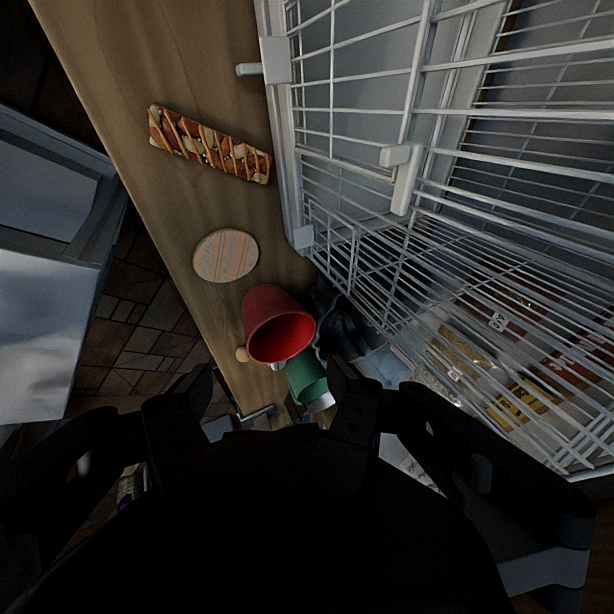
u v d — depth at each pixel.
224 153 0.226
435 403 0.084
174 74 0.189
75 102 0.700
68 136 0.652
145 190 0.227
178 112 0.204
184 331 1.409
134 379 1.465
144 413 0.078
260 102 0.225
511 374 0.106
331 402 0.720
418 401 0.085
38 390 0.361
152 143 0.200
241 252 0.304
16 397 0.352
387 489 0.051
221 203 0.265
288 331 0.383
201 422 2.133
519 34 0.297
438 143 0.321
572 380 0.321
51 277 0.279
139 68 0.179
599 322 0.279
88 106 0.179
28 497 0.051
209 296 0.334
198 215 0.262
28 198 0.612
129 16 0.163
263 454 0.061
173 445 0.057
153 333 1.320
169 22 0.172
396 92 0.269
